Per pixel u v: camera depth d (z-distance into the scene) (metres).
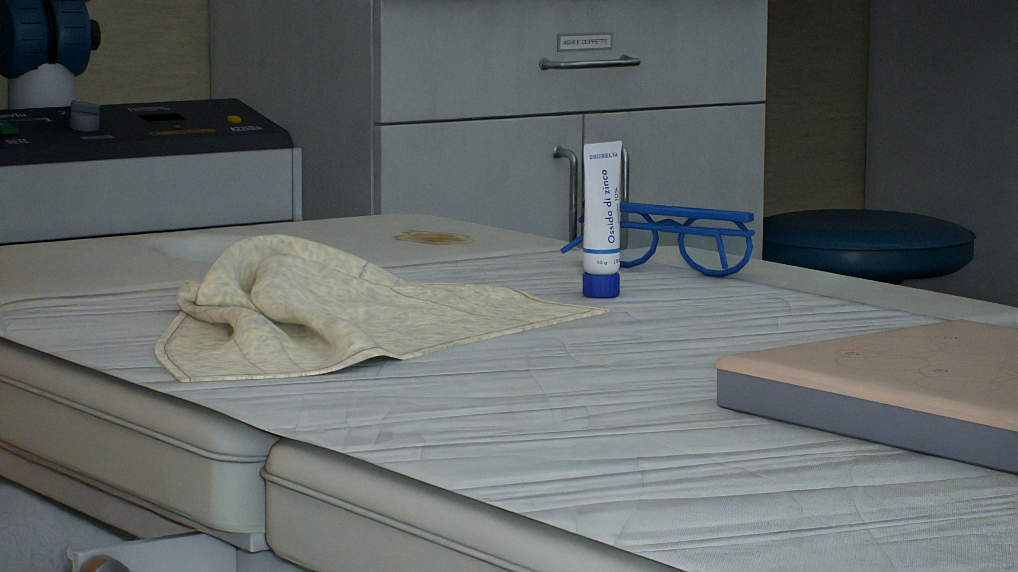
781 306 1.902
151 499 1.590
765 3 3.466
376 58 3.129
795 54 4.070
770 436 1.456
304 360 1.662
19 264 2.084
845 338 1.585
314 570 1.442
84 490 1.798
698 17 3.401
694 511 1.282
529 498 1.306
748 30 3.454
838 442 1.442
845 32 4.126
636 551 1.204
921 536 1.236
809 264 3.650
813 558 1.194
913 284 4.118
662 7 3.364
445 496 1.336
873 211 3.881
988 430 1.374
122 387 1.621
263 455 1.511
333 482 1.412
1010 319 1.881
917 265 3.641
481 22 3.200
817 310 1.885
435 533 1.332
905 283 4.132
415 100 3.157
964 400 1.398
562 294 1.949
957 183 4.020
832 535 1.236
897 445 1.425
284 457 1.455
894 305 1.912
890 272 3.633
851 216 3.829
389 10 3.119
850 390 1.447
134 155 2.883
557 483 1.339
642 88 3.362
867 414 1.440
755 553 1.202
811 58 4.091
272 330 1.696
